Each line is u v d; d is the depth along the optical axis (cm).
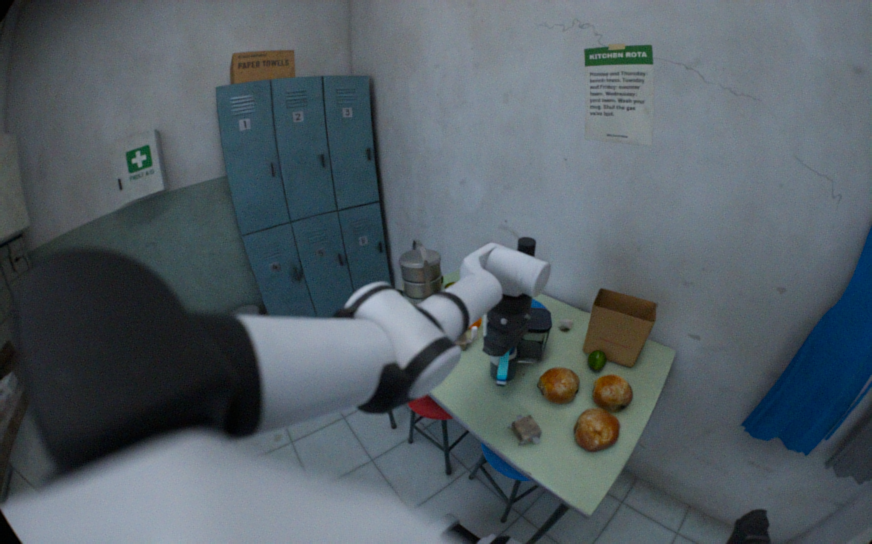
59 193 62.4
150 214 115.3
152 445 5.4
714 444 58.6
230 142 111.5
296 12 126.1
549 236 97.4
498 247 49.2
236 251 162.3
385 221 195.5
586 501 35.8
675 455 72.0
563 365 69.5
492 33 82.1
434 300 36.4
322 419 131.0
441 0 90.8
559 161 84.3
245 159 120.0
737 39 29.1
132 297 8.2
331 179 155.7
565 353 73.6
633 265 75.4
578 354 72.6
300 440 117.1
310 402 16.8
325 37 147.1
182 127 113.0
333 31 148.3
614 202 74.5
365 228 181.3
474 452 114.3
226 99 101.5
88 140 69.4
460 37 93.2
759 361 46.4
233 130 110.3
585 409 55.5
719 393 57.7
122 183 89.8
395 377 24.3
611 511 76.3
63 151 57.0
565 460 44.7
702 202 53.8
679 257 63.1
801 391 31.2
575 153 78.9
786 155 31.6
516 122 91.2
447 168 128.0
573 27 60.8
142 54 73.9
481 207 119.4
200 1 81.6
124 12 48.2
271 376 14.3
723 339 55.8
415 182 151.8
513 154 97.4
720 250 52.9
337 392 19.2
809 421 27.0
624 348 63.9
